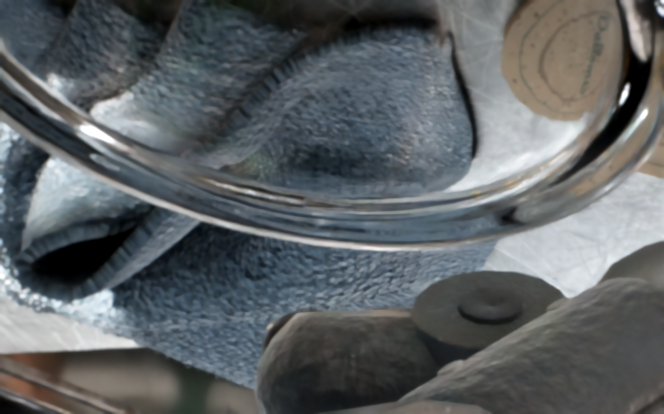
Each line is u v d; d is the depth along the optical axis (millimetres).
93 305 617
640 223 606
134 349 1863
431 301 188
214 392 1889
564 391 138
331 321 186
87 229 558
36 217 567
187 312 615
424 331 184
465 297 188
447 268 633
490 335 183
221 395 1892
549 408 137
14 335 760
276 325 193
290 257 603
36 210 569
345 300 622
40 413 1802
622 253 623
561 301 147
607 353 140
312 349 184
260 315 616
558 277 644
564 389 138
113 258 556
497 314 185
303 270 606
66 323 742
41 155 584
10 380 1780
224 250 612
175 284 612
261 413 188
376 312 188
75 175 567
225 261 610
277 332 192
